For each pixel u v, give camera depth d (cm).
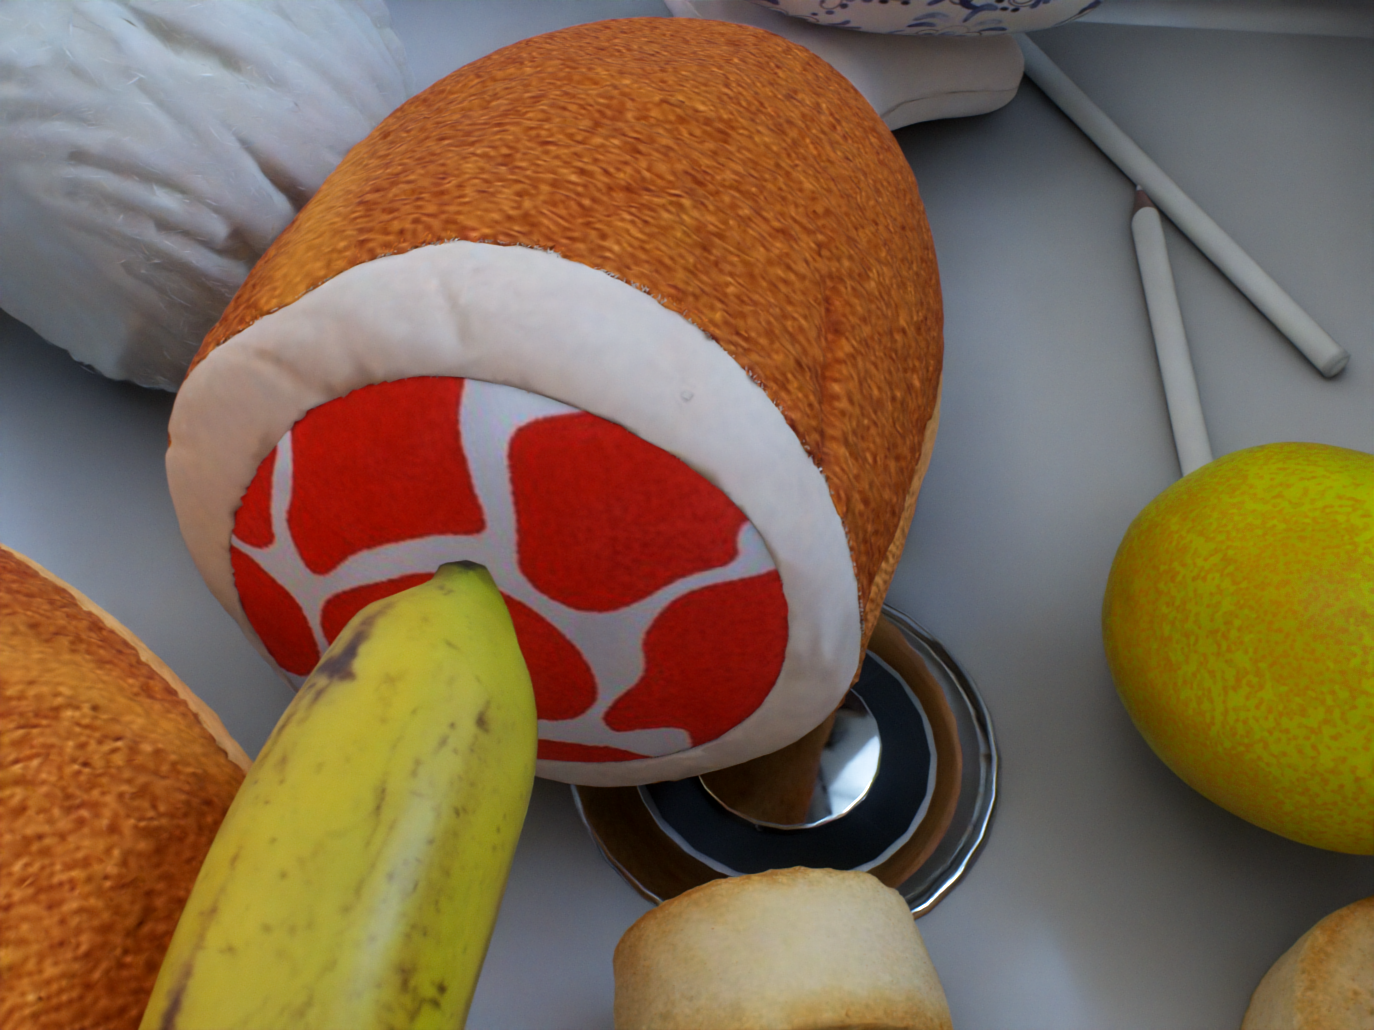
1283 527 31.5
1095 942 34.8
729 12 46.6
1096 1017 33.8
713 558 27.9
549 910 34.7
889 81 45.6
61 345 40.0
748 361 27.9
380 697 21.8
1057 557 40.8
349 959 19.7
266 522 30.1
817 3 41.9
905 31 43.3
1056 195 48.7
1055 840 36.2
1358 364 45.1
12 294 39.4
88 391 42.8
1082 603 40.0
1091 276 46.7
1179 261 47.2
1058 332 45.4
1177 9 53.9
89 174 34.8
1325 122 51.2
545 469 27.4
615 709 30.6
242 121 35.1
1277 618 30.6
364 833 20.5
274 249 30.0
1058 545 41.0
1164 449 43.0
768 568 28.1
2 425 42.0
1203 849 36.2
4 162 35.1
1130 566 34.0
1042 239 47.5
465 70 34.2
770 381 28.1
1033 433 43.1
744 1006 27.9
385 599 23.4
